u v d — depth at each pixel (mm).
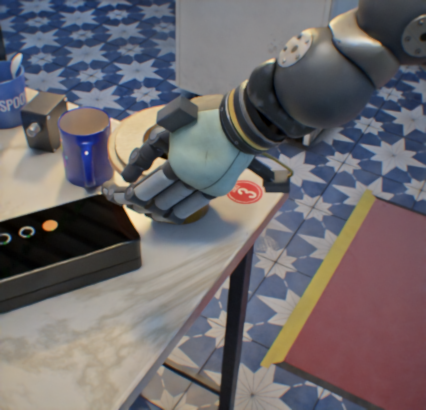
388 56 411
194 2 2191
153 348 724
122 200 560
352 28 422
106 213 821
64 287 775
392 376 1546
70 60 2798
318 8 1956
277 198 942
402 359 1587
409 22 389
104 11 3228
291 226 1979
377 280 1801
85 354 714
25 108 973
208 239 869
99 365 703
